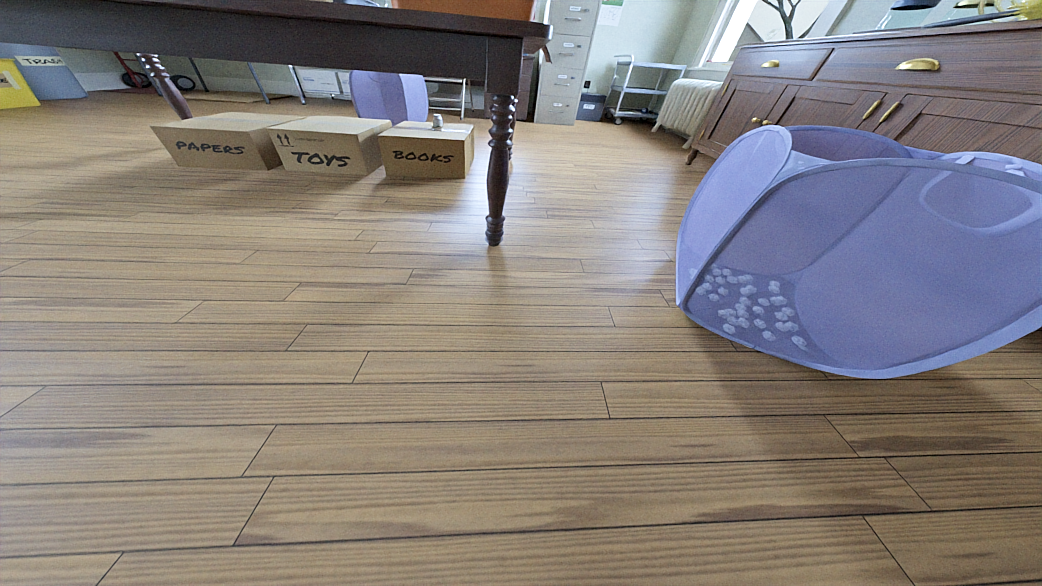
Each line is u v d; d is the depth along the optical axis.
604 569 0.306
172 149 1.109
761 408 0.470
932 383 0.534
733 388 0.497
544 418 0.433
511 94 0.546
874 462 0.413
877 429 0.454
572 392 0.470
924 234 0.354
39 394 0.411
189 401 0.418
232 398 0.425
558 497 0.355
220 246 0.733
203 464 0.357
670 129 2.621
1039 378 0.562
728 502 0.362
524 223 0.953
